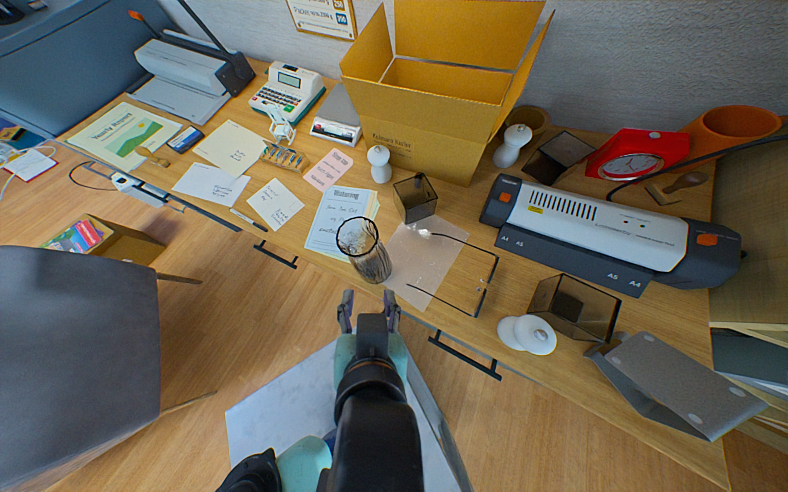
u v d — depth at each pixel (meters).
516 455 1.010
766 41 0.434
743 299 0.427
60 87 0.845
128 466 1.184
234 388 1.242
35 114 0.828
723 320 0.436
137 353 0.993
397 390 0.138
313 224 0.594
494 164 0.601
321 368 0.534
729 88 0.485
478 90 0.570
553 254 0.476
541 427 1.034
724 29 0.434
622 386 0.392
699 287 0.412
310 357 0.546
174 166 0.746
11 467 0.695
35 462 0.721
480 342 0.443
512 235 0.498
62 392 0.795
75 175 2.056
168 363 1.340
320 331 1.298
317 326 1.311
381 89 0.410
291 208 0.626
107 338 0.935
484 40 0.490
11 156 2.210
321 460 0.330
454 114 0.395
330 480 0.109
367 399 0.124
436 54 0.548
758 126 0.467
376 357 0.156
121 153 0.789
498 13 0.450
